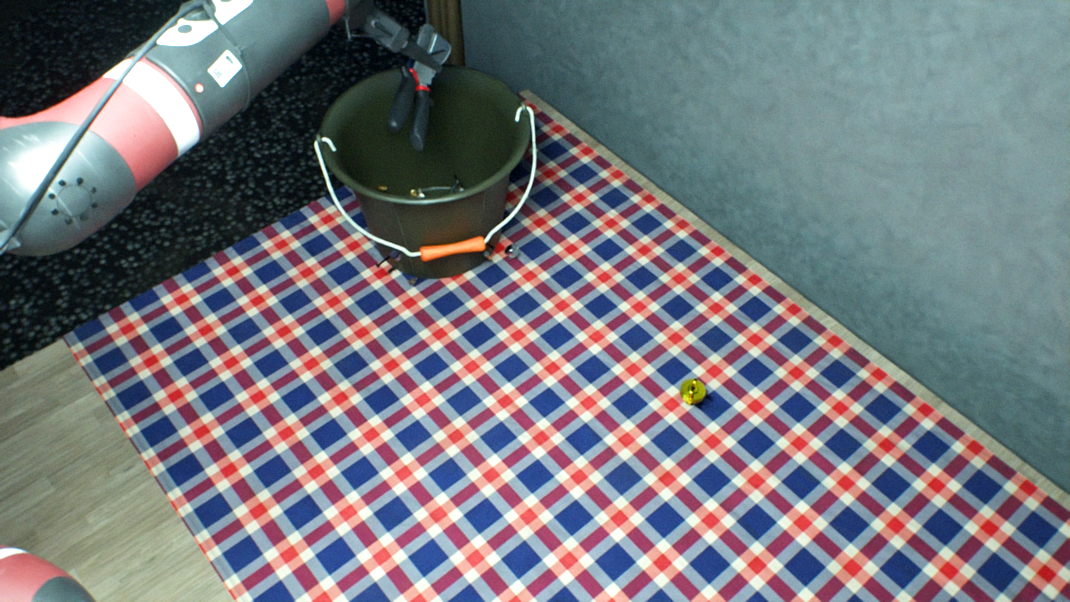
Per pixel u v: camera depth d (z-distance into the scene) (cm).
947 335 144.1
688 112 164.2
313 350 144.3
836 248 153.0
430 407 137.6
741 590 119.9
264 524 126.1
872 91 130.9
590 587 120.3
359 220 161.7
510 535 124.8
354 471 131.0
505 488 129.2
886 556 122.7
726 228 173.1
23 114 301.7
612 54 172.5
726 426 135.2
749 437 134.0
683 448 133.0
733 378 140.4
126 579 121.6
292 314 148.8
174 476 130.8
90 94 76.1
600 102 183.5
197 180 282.1
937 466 130.9
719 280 152.5
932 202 132.9
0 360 240.8
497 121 150.0
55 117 74.2
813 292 163.3
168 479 130.5
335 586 120.6
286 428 135.5
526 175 168.5
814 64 136.5
